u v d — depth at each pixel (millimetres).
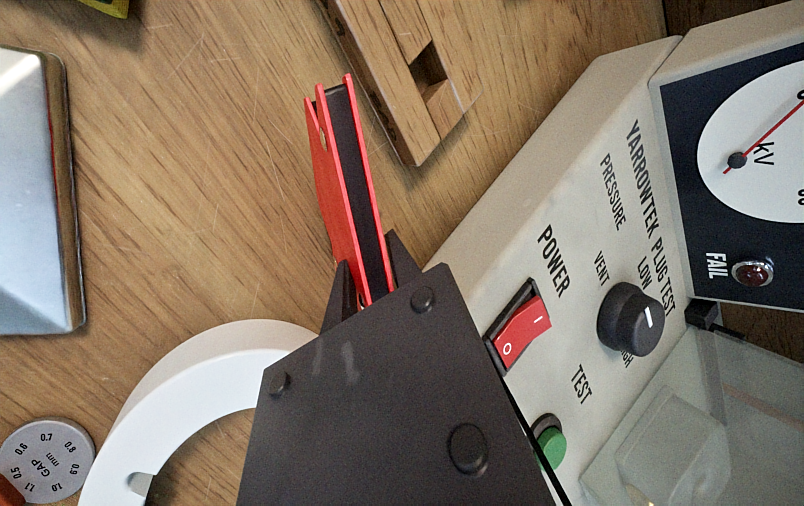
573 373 226
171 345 194
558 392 224
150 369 192
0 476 171
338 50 193
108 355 183
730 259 220
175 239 183
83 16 151
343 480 59
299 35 185
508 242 188
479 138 241
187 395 168
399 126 187
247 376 178
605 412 250
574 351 221
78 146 160
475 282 186
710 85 176
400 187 226
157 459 169
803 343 338
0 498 168
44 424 175
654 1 275
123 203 171
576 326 217
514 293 190
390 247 148
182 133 174
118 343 183
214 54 172
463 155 239
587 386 234
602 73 229
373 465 58
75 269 166
